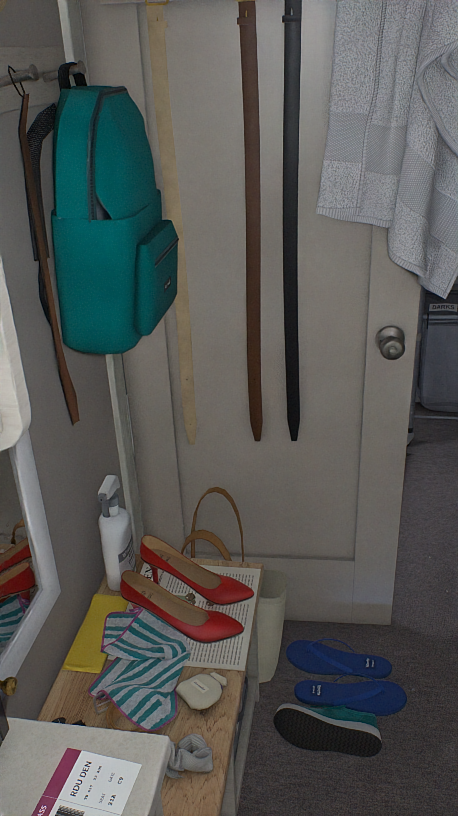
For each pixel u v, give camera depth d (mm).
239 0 1310
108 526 1519
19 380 533
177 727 1261
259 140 1425
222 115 1459
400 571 2281
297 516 1919
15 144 1159
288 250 1514
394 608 2135
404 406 1716
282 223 1551
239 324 1673
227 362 1724
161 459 1865
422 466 2831
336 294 1613
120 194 1177
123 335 1264
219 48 1401
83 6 1382
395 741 1732
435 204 1495
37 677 1329
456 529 2463
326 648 1987
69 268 1206
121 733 726
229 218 1558
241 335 1686
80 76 1232
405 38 1285
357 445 1794
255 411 1730
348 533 1927
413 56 1303
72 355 1436
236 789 1538
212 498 1921
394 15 1316
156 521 1965
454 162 1484
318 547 1961
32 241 1224
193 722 1269
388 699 1826
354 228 1539
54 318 1207
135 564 1634
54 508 1376
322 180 1419
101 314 1235
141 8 1383
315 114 1440
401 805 1588
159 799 739
